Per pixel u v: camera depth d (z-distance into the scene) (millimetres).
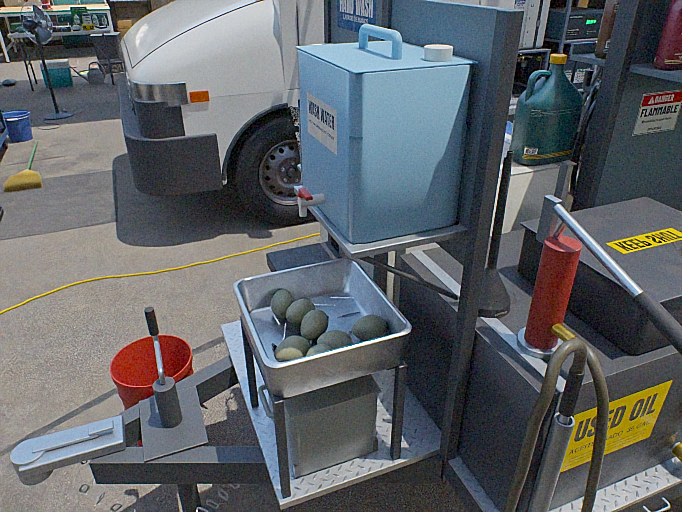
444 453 1267
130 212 3751
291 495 1197
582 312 1121
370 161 879
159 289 2868
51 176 4394
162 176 3050
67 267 3082
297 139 3249
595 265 1073
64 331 2548
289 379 1019
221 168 3155
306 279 1318
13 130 5156
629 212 1294
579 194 1605
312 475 1243
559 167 1566
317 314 1174
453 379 1154
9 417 2069
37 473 1270
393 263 1498
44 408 2109
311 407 1159
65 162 4698
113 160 4735
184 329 2555
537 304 992
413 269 1323
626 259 1093
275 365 991
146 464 1304
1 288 2889
